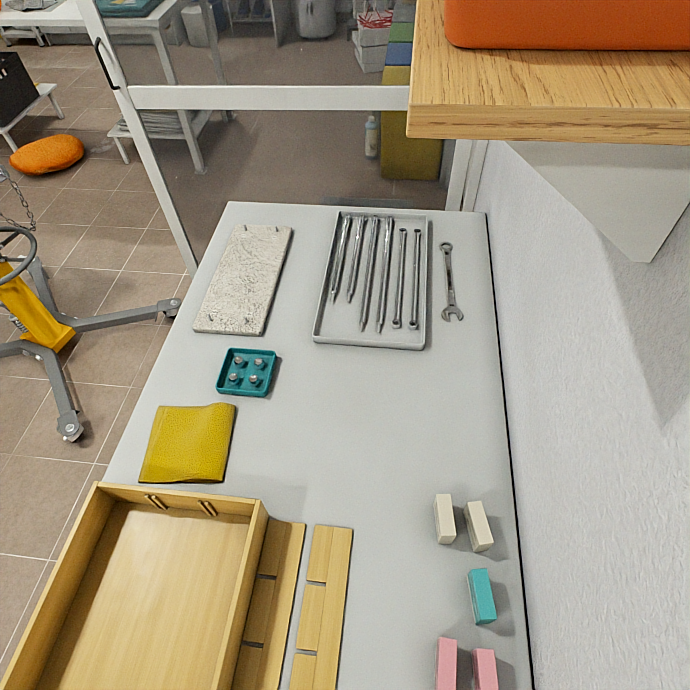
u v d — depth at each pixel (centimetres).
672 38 25.7
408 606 66.0
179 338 97.8
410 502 75.0
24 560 145.8
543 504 62.3
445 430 82.5
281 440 82.5
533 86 24.6
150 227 246.4
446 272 106.2
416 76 25.9
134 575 69.3
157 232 243.6
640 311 41.3
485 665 57.8
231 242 113.8
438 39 28.9
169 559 70.5
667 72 25.0
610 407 45.6
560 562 55.1
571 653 50.2
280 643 63.4
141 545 71.9
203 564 69.8
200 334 98.3
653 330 39.0
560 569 54.9
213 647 63.3
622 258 45.4
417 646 63.0
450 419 83.8
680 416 34.6
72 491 159.0
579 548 50.2
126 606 66.8
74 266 229.7
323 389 88.7
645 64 25.7
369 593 67.2
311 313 100.7
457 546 70.6
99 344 198.5
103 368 190.6
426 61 27.0
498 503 74.4
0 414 178.9
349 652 62.9
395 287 104.0
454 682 56.9
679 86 24.0
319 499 75.8
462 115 24.2
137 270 226.2
